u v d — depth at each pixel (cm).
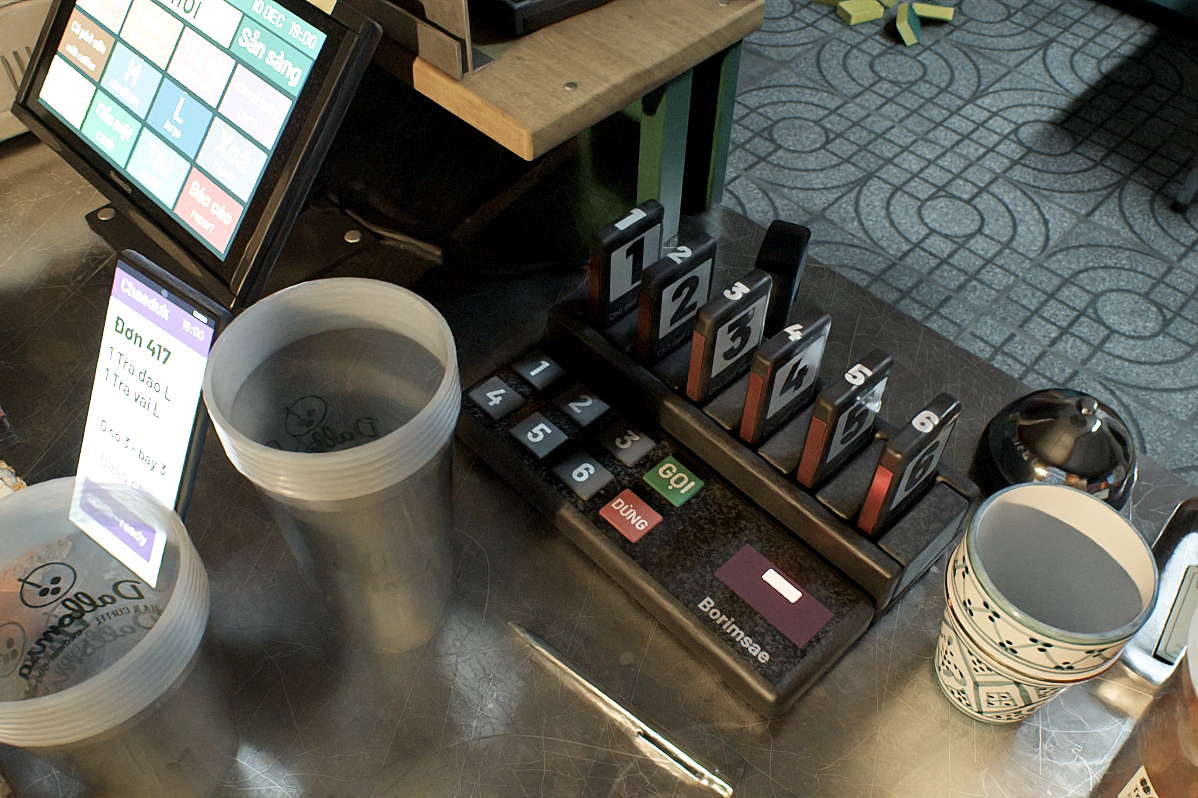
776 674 48.7
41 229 71.9
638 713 49.4
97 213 72.2
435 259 71.0
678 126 65.9
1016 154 234.8
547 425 57.8
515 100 56.6
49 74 67.9
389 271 70.1
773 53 259.6
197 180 60.3
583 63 59.2
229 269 58.8
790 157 231.8
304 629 52.7
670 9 63.3
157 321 47.4
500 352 65.5
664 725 49.9
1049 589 49.9
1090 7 278.8
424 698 50.5
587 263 70.3
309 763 48.2
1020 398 59.4
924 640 53.2
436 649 52.2
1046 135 240.0
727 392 57.5
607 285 58.5
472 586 54.5
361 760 48.4
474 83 57.6
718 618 50.6
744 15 63.8
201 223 59.9
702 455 57.0
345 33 55.2
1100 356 194.3
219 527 56.5
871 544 51.3
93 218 71.9
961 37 267.0
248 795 47.2
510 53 59.6
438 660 51.8
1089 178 229.8
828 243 213.2
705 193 74.1
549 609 53.8
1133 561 44.9
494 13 61.0
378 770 48.1
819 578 52.2
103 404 50.1
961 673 48.2
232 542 55.9
